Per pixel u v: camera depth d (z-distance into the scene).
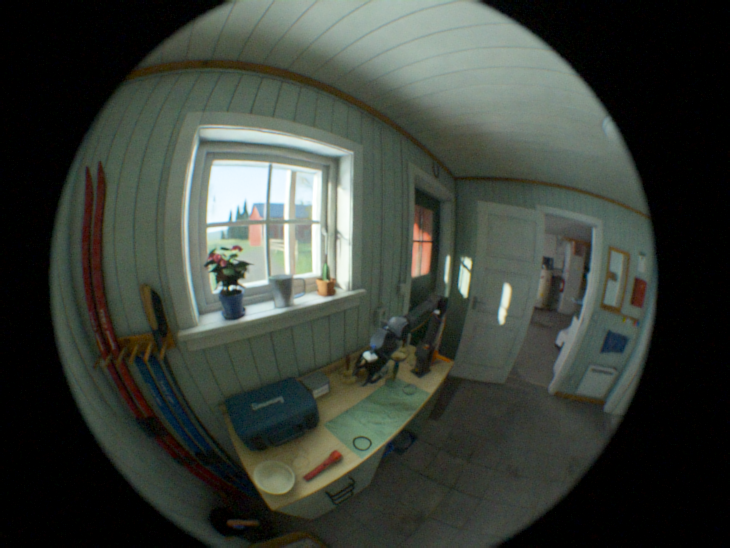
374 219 0.948
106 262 0.172
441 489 0.555
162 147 0.236
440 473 0.710
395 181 1.019
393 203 1.037
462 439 0.984
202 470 0.289
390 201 1.015
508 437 0.783
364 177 0.847
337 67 0.410
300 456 0.409
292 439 0.440
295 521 0.332
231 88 0.304
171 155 0.276
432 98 0.569
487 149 0.925
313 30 0.172
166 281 0.367
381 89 0.569
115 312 0.208
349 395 0.745
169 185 0.304
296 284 0.847
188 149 0.307
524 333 1.335
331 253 0.926
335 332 0.900
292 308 0.676
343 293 0.873
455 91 0.455
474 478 0.543
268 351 0.665
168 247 0.352
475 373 1.701
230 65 0.226
